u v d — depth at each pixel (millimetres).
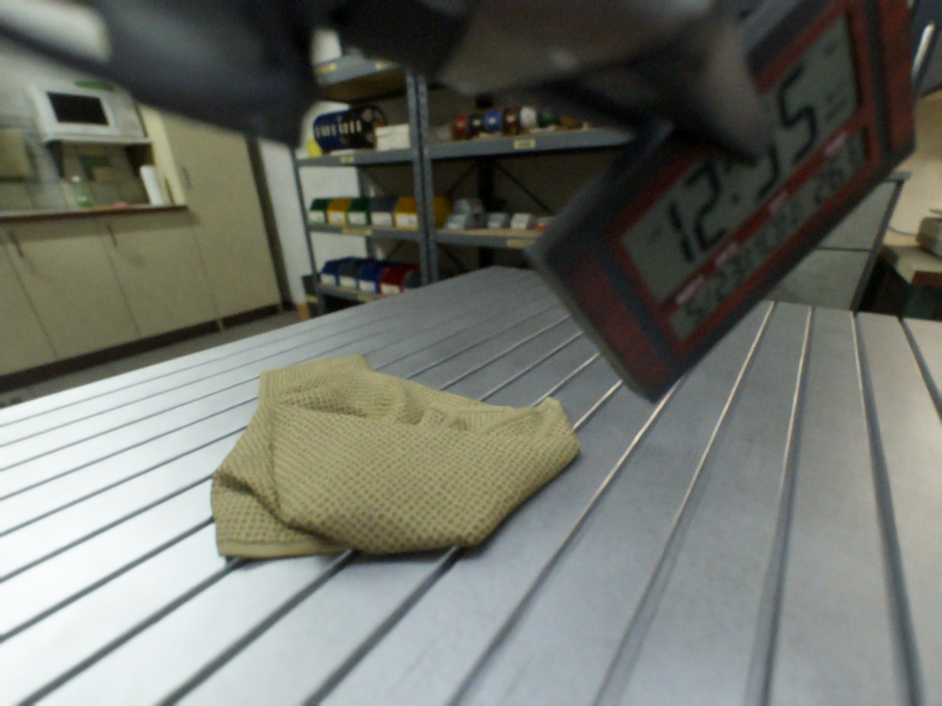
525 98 167
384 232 1846
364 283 2088
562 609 250
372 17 105
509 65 127
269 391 522
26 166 2398
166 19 93
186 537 319
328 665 225
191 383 565
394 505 293
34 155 2461
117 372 2389
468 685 225
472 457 340
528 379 536
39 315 2214
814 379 511
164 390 542
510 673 219
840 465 363
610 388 507
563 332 693
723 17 105
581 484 351
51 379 2326
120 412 491
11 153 2341
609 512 321
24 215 2076
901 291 1244
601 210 163
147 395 529
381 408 454
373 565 283
